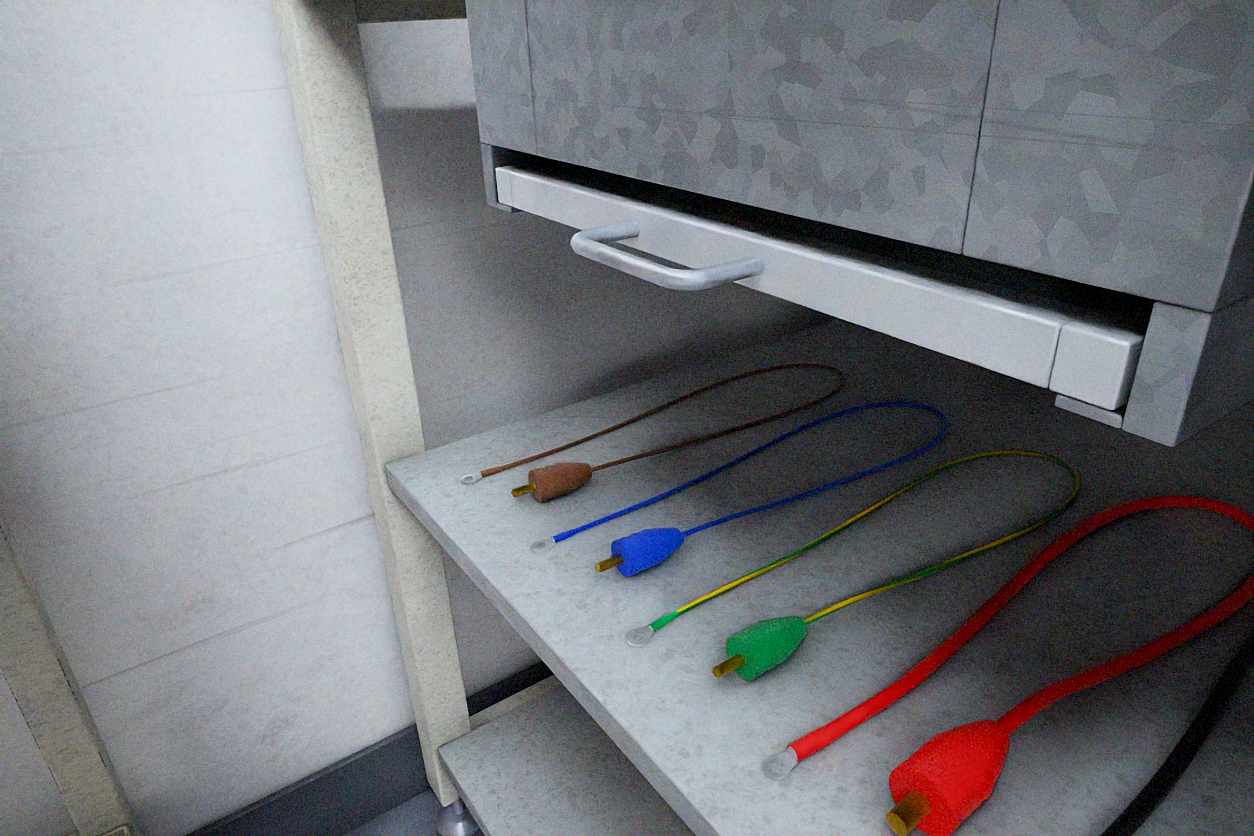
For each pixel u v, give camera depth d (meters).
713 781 0.366
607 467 0.596
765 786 0.363
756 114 0.224
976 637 0.441
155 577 0.646
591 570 0.505
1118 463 0.594
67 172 0.525
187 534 0.648
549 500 0.577
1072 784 0.358
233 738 0.735
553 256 0.749
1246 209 0.140
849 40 0.193
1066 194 0.162
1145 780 0.359
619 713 0.403
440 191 0.668
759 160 0.228
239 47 0.555
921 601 0.468
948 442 0.631
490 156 0.360
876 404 0.686
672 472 0.605
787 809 0.352
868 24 0.188
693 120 0.246
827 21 0.197
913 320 0.201
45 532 0.591
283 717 0.757
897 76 0.186
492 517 0.561
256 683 0.729
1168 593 0.467
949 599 0.469
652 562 0.495
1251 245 0.147
